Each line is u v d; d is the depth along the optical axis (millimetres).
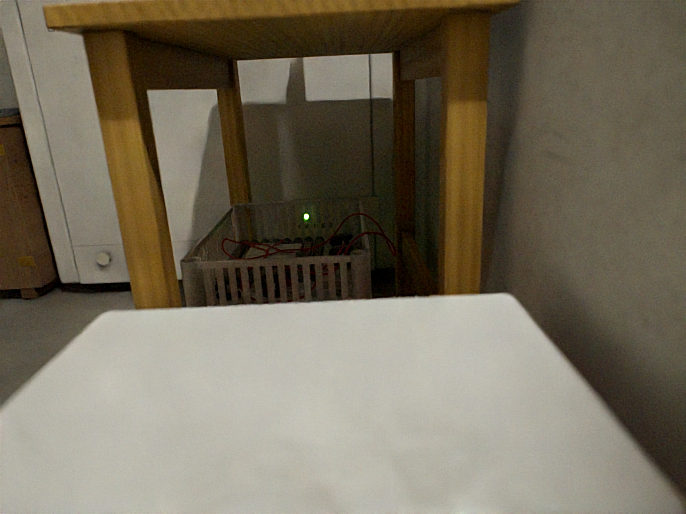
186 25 528
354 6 498
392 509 241
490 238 685
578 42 407
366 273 739
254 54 979
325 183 1342
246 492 255
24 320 1304
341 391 336
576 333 436
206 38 659
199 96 1271
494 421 299
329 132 1301
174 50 732
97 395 345
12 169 1318
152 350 403
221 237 986
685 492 300
